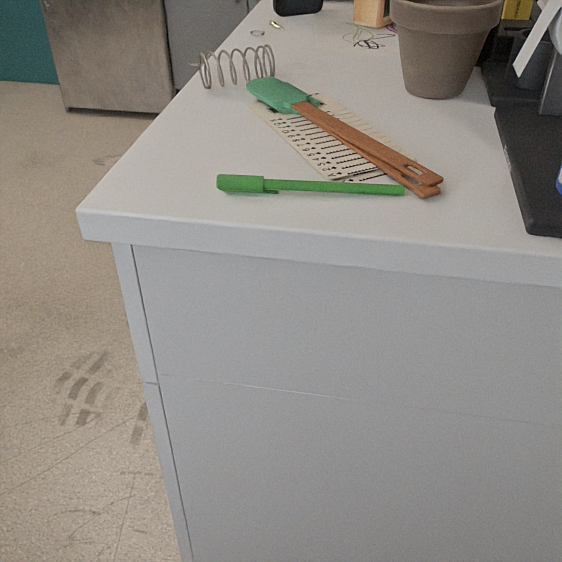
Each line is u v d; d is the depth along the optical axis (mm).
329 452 586
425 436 547
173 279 482
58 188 2253
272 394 547
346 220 437
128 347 1567
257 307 485
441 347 478
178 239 450
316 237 428
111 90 2709
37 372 1494
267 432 583
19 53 3079
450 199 463
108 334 1607
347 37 819
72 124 2738
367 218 440
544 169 474
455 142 547
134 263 482
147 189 473
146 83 2660
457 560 666
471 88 661
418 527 639
